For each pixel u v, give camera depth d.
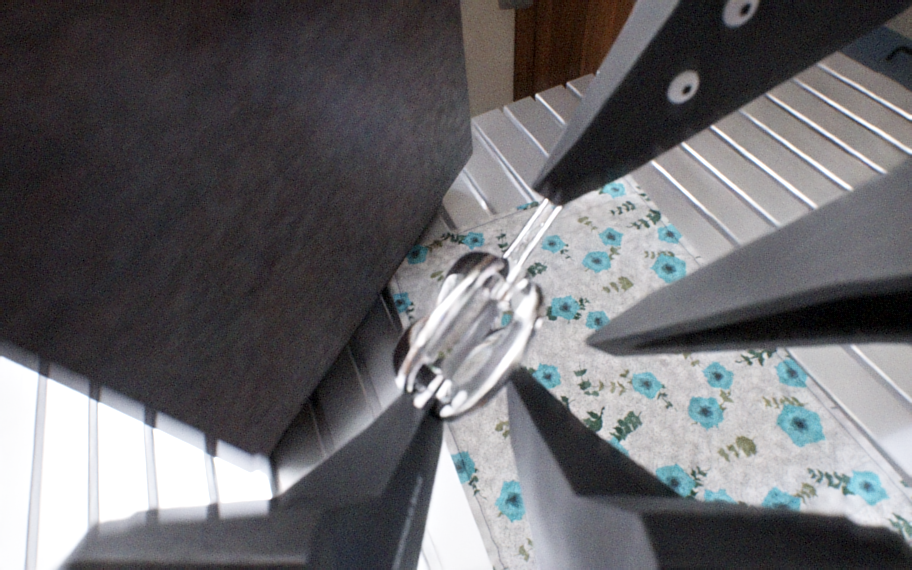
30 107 0.141
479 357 0.429
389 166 0.330
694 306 0.067
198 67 0.183
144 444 0.419
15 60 0.134
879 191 0.051
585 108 0.096
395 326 0.474
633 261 0.470
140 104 0.168
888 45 1.352
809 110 0.571
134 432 0.426
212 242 0.216
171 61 0.173
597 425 0.385
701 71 0.091
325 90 0.249
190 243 0.206
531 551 0.340
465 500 0.367
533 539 0.098
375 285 0.369
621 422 0.384
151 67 0.167
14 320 0.156
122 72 0.160
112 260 0.178
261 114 0.217
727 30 0.086
